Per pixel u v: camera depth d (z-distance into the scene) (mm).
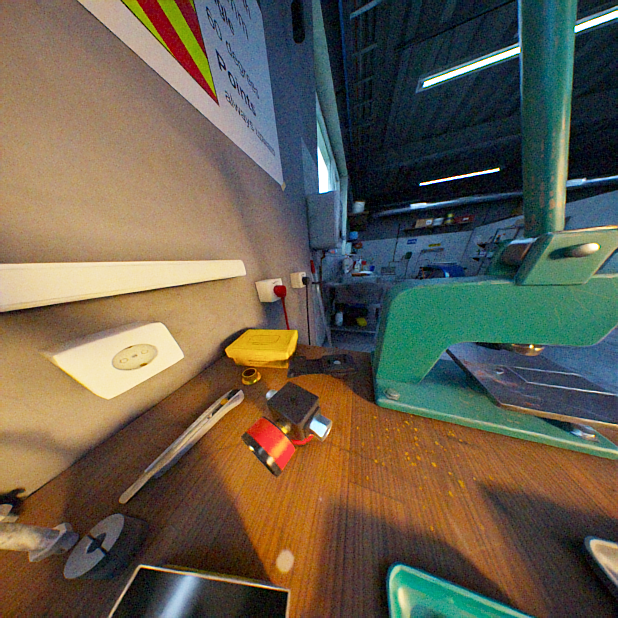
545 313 136
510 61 1683
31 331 141
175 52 224
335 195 855
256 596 71
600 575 91
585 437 149
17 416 138
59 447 159
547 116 97
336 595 93
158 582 70
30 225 137
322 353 336
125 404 204
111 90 173
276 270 547
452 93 2039
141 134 198
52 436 155
